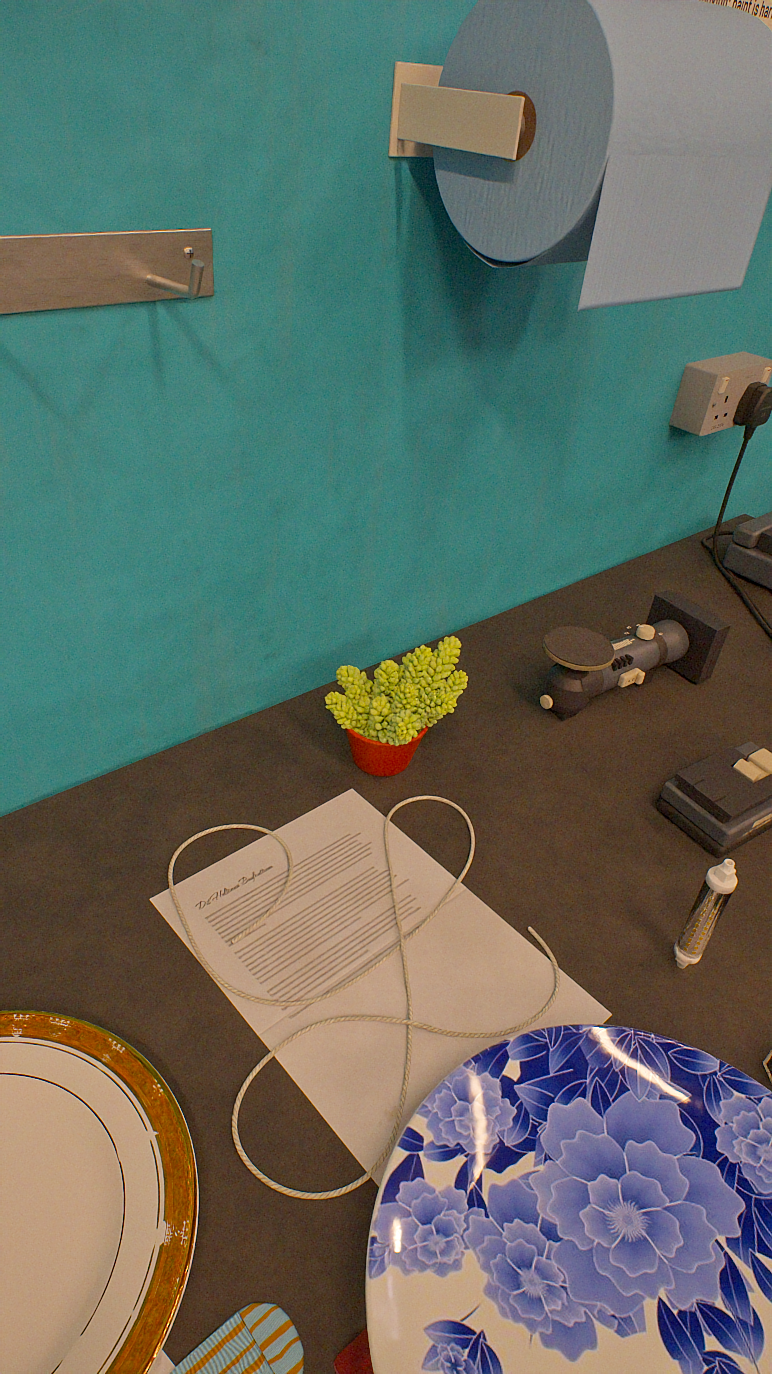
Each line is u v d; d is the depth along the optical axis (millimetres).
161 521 697
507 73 580
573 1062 555
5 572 633
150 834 725
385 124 648
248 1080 556
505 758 843
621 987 639
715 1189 509
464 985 630
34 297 547
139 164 551
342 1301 464
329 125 620
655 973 652
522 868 728
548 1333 444
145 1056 567
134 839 719
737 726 916
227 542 752
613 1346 441
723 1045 607
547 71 557
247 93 572
